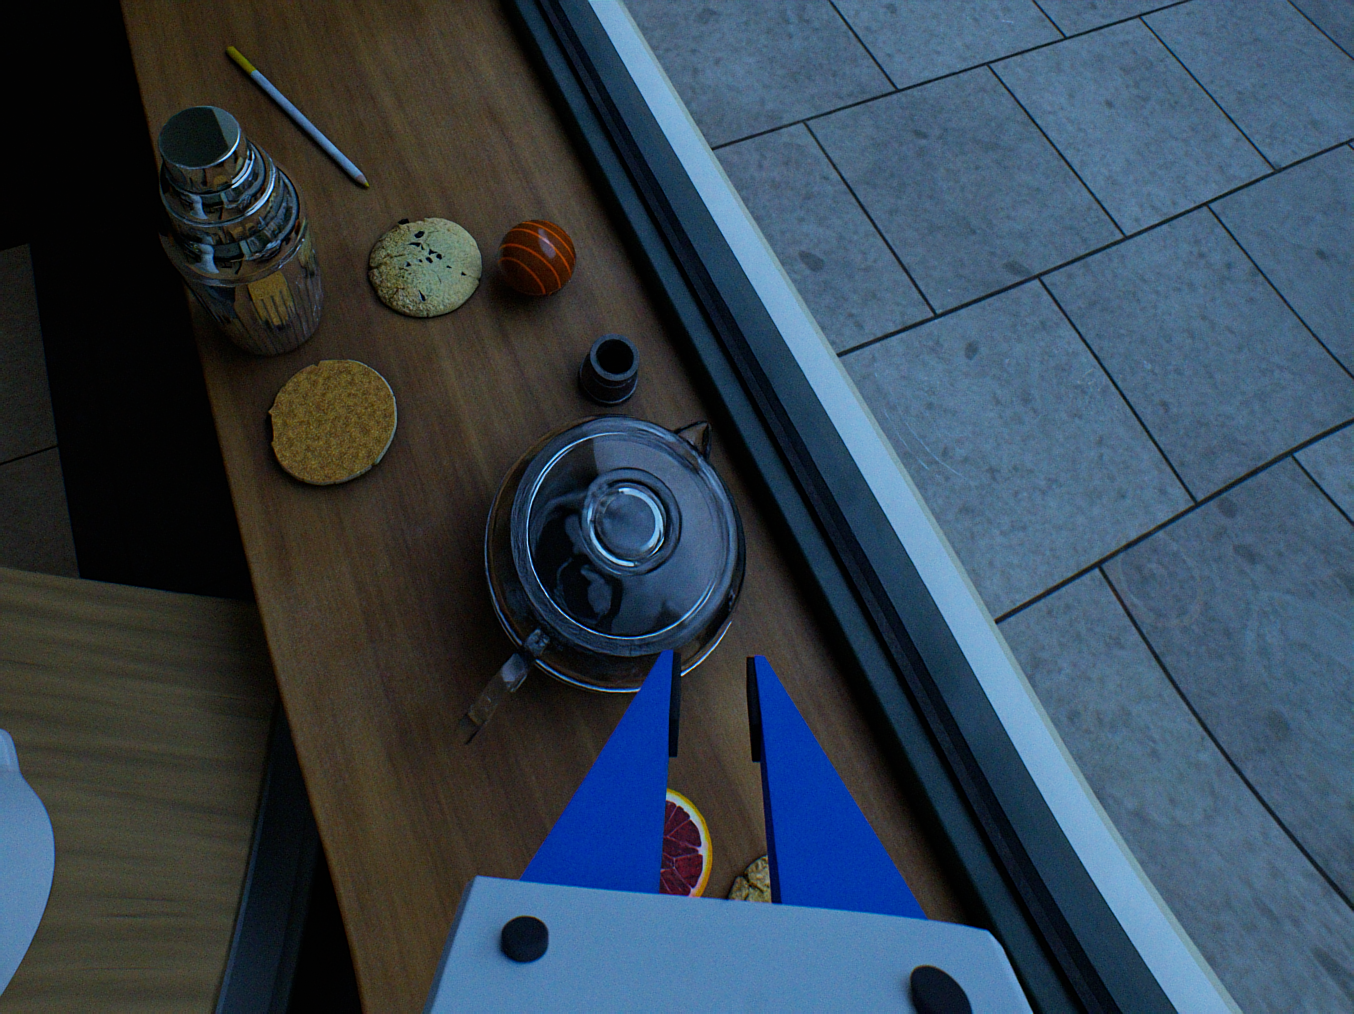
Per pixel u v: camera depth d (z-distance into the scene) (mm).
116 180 1418
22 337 1270
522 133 816
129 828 590
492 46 869
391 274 715
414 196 771
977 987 107
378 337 700
